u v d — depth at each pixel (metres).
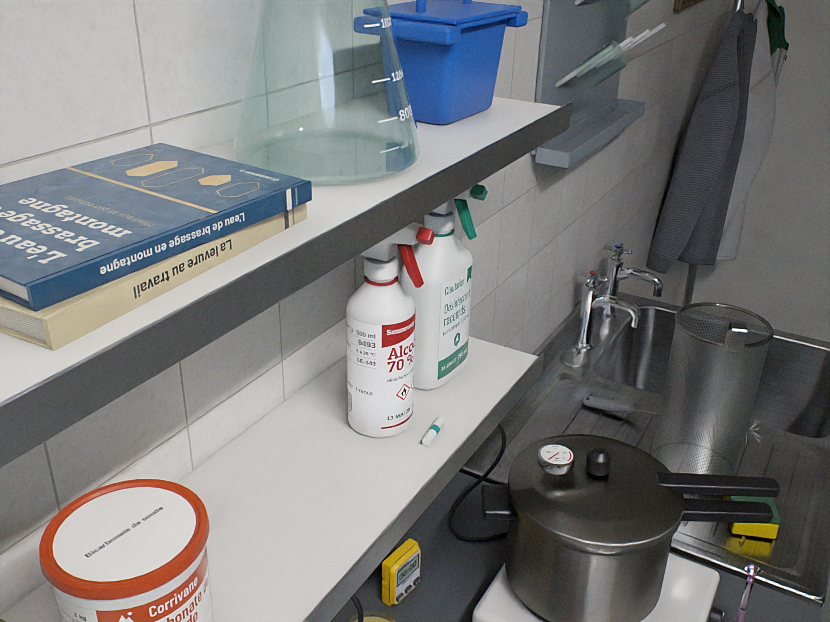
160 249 0.465
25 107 0.580
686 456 1.426
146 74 0.665
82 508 0.595
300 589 0.697
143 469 0.778
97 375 0.401
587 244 1.918
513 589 1.127
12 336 0.422
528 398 1.702
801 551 1.330
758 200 3.071
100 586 0.528
